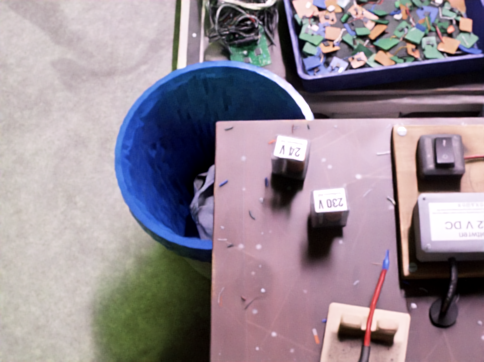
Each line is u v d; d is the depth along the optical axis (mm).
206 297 1408
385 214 529
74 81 1631
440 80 1365
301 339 498
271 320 506
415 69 1319
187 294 1413
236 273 521
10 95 1632
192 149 1334
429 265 499
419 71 1331
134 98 1598
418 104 1376
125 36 1668
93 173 1534
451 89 1355
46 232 1490
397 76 1342
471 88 1353
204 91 1180
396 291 506
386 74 1326
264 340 500
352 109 1404
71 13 1710
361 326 478
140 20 1682
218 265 525
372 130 557
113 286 1432
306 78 1293
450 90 1356
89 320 1408
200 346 1370
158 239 1064
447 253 476
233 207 542
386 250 498
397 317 489
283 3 1465
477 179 521
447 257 487
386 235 523
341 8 1414
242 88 1171
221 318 509
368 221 528
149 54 1641
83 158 1550
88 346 1387
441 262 499
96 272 1446
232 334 504
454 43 1346
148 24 1675
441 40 1364
